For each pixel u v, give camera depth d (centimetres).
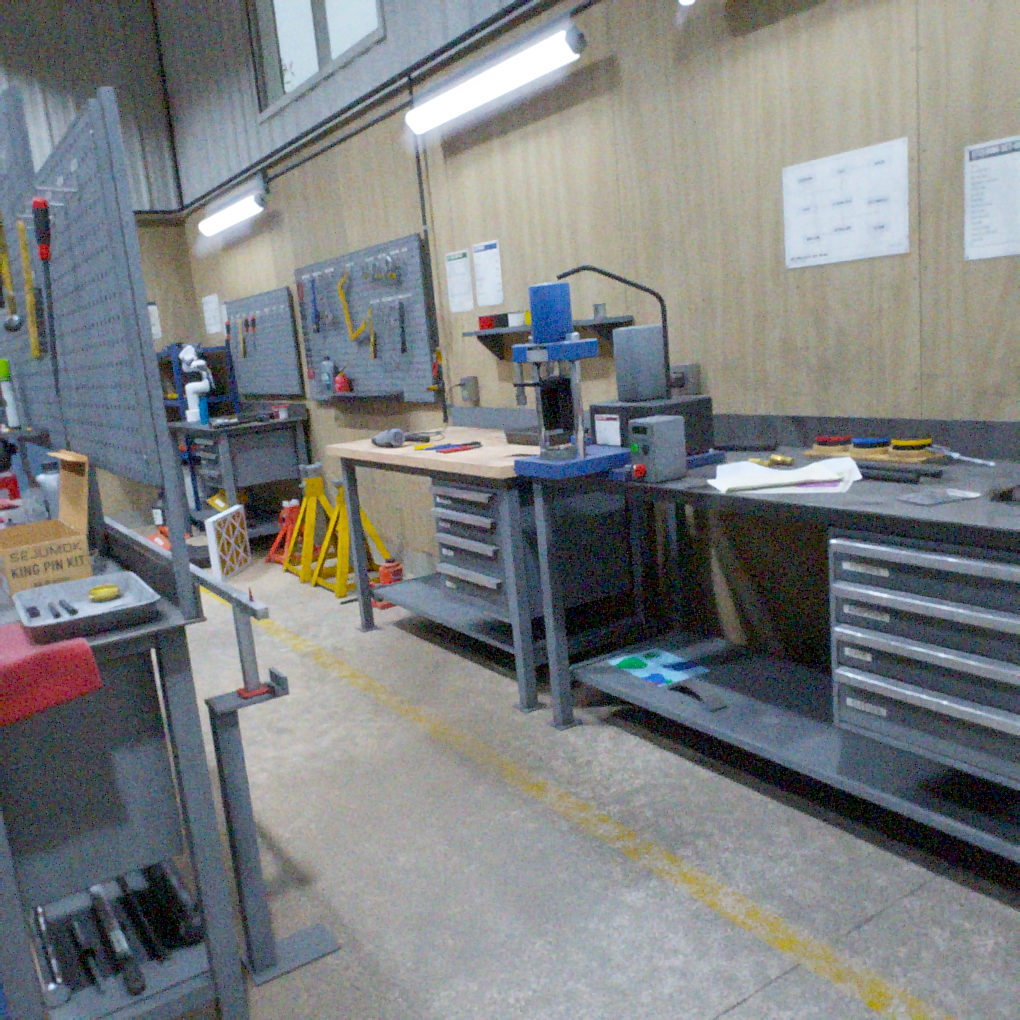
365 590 452.2
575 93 360.6
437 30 434.9
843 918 209.4
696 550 350.1
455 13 420.5
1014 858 197.0
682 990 191.9
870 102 260.0
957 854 229.1
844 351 281.3
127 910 205.3
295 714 358.2
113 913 201.9
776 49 282.2
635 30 328.7
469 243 441.1
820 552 302.2
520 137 394.1
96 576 207.8
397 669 396.8
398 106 469.3
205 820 174.3
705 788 272.6
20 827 162.2
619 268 357.6
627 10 330.1
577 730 320.0
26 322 254.4
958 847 231.9
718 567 342.0
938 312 254.4
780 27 279.6
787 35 278.1
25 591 181.5
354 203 532.7
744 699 285.1
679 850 242.3
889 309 266.4
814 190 279.6
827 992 187.5
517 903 226.4
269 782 303.2
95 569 215.3
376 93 478.6
